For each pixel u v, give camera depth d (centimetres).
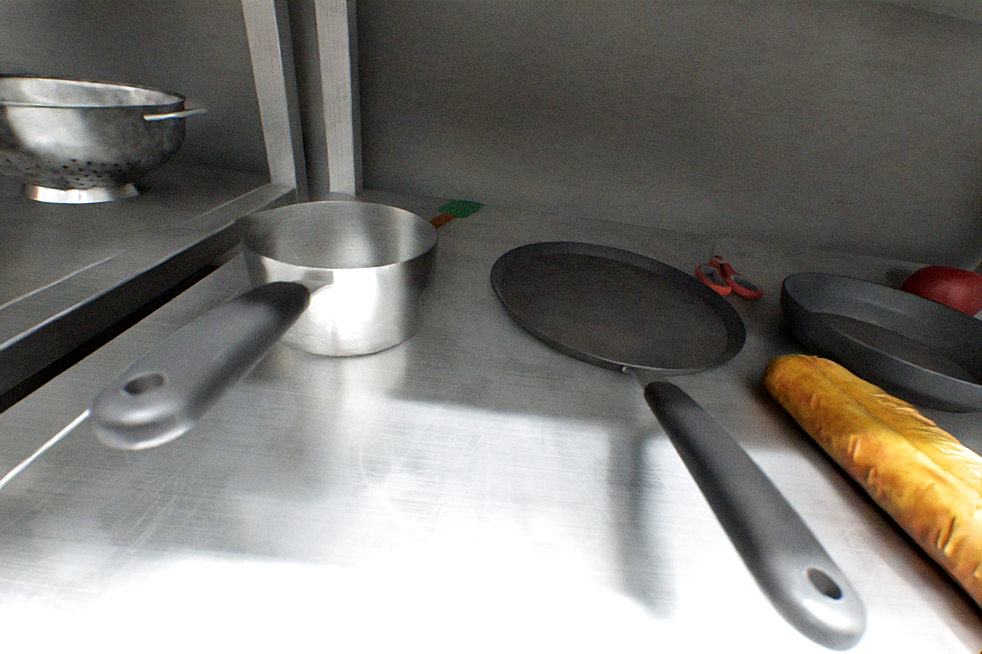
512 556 18.4
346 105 54.9
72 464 19.4
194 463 20.3
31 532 16.7
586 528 20.0
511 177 67.0
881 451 23.1
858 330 42.1
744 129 62.1
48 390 23.0
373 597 16.3
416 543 18.3
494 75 59.4
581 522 20.2
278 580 16.4
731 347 34.9
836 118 61.0
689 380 31.7
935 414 31.9
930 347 40.6
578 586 17.6
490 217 60.0
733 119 61.4
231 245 46.9
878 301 44.2
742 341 34.8
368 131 63.9
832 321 43.2
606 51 57.4
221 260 76.5
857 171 64.8
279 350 28.5
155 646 14.2
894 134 61.9
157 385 12.2
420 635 15.4
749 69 58.0
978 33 54.9
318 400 25.0
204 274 73.8
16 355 26.3
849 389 28.2
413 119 62.8
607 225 64.2
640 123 62.1
